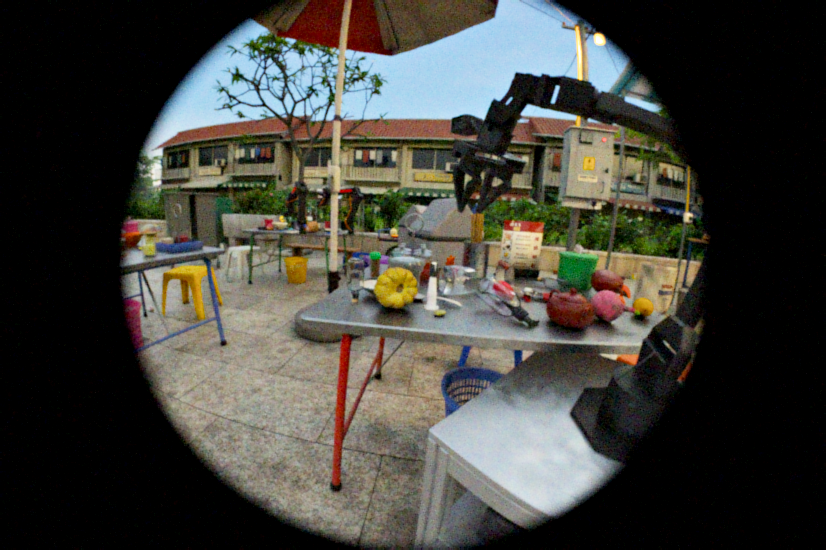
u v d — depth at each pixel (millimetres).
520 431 356
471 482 306
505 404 417
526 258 958
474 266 901
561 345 456
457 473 324
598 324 538
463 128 435
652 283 2111
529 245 950
